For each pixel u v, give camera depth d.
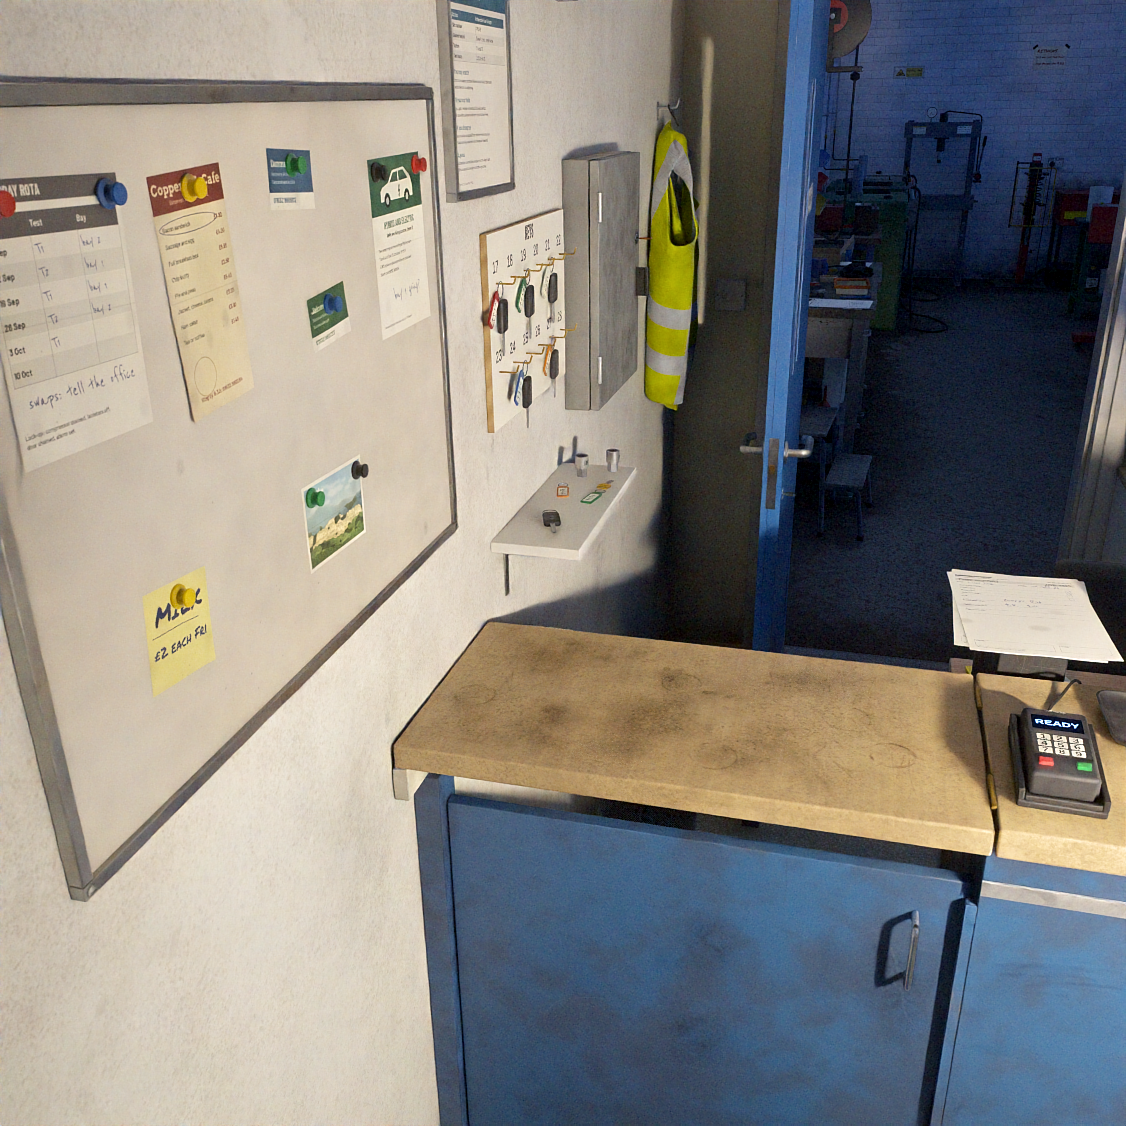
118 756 0.883
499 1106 1.771
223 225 0.955
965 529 4.861
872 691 1.558
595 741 1.447
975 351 8.239
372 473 1.298
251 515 1.045
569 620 2.341
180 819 0.994
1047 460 5.760
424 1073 1.705
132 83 0.840
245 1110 1.162
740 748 1.426
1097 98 10.614
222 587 1.008
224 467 0.993
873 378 7.496
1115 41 10.400
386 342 1.302
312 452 1.150
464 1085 1.776
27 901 0.811
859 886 1.426
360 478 1.266
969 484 5.423
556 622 2.236
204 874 1.042
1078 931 1.345
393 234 1.290
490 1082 1.755
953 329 9.028
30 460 0.757
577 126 2.049
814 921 1.466
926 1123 1.547
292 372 1.095
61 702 0.812
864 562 4.533
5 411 0.733
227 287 0.969
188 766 0.981
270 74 1.025
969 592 1.800
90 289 0.799
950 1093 1.493
